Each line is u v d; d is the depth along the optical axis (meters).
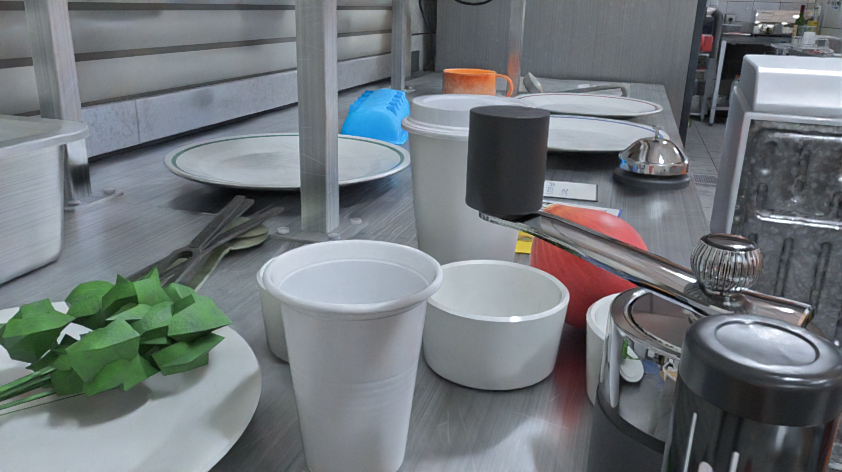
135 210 0.626
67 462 0.275
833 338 1.577
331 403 0.255
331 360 0.247
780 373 0.098
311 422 0.264
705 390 0.104
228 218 0.522
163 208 0.634
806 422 0.098
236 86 1.062
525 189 0.207
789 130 1.500
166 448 0.281
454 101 0.446
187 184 0.718
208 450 0.266
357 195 0.695
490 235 0.427
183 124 0.946
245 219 0.546
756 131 1.526
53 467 0.272
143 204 0.644
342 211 0.640
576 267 0.380
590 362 0.334
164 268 0.412
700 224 0.632
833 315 1.562
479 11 1.945
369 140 0.856
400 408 0.267
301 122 0.544
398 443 0.275
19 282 0.463
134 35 0.838
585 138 0.985
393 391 0.259
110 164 0.793
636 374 0.173
